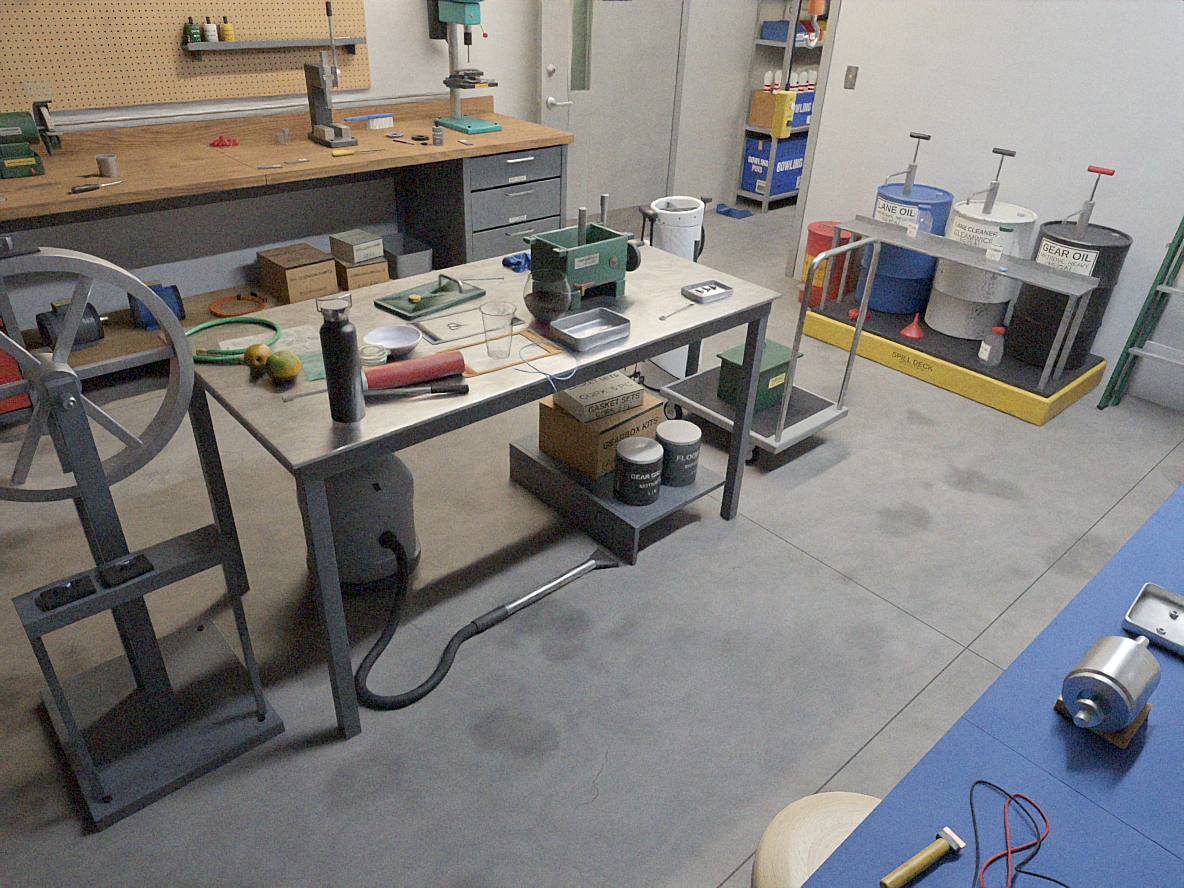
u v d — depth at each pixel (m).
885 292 4.364
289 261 4.046
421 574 2.681
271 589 2.592
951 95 4.204
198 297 4.127
